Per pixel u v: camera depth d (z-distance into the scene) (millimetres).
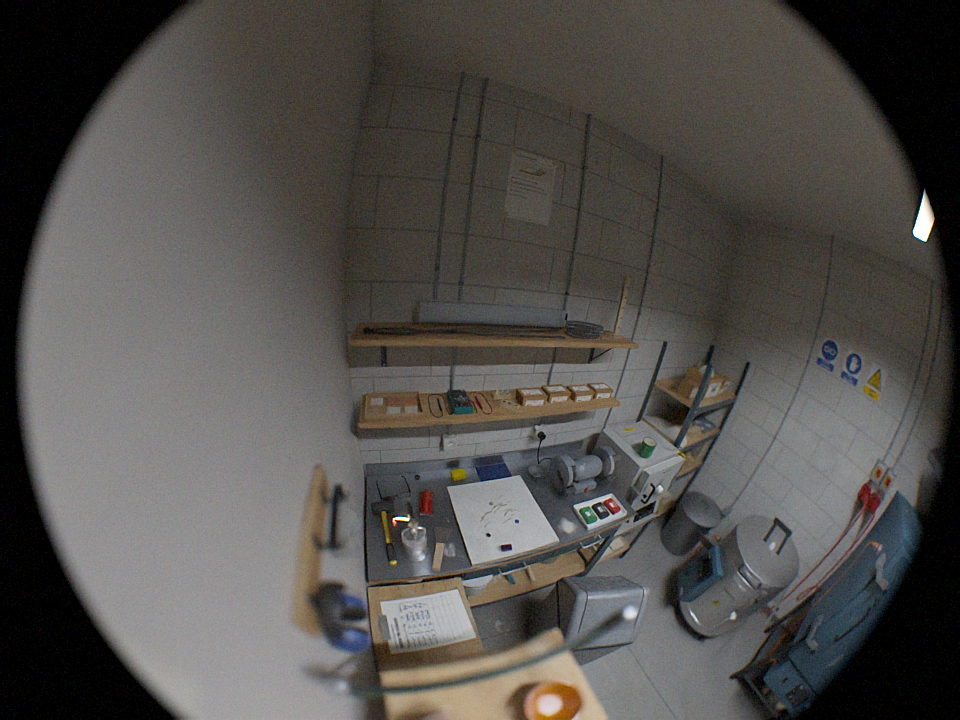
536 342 1029
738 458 1542
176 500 106
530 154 927
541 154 938
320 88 287
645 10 207
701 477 1863
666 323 1538
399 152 796
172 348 126
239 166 170
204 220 143
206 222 147
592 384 1395
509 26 408
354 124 620
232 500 190
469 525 1082
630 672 817
